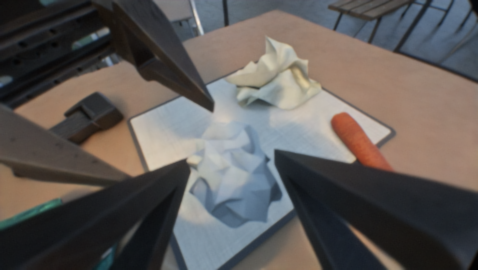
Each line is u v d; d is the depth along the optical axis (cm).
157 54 10.5
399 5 118.0
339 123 23.7
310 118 27.5
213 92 33.2
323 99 29.8
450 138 23.9
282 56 32.5
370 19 112.4
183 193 9.0
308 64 36.8
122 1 9.7
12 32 8.6
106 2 10.5
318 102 29.4
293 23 49.3
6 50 8.5
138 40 12.2
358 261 5.5
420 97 28.7
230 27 51.0
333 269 5.4
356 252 5.6
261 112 29.1
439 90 29.3
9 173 26.0
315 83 30.9
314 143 24.7
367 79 32.4
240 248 17.8
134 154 26.3
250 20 52.9
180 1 79.5
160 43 10.0
